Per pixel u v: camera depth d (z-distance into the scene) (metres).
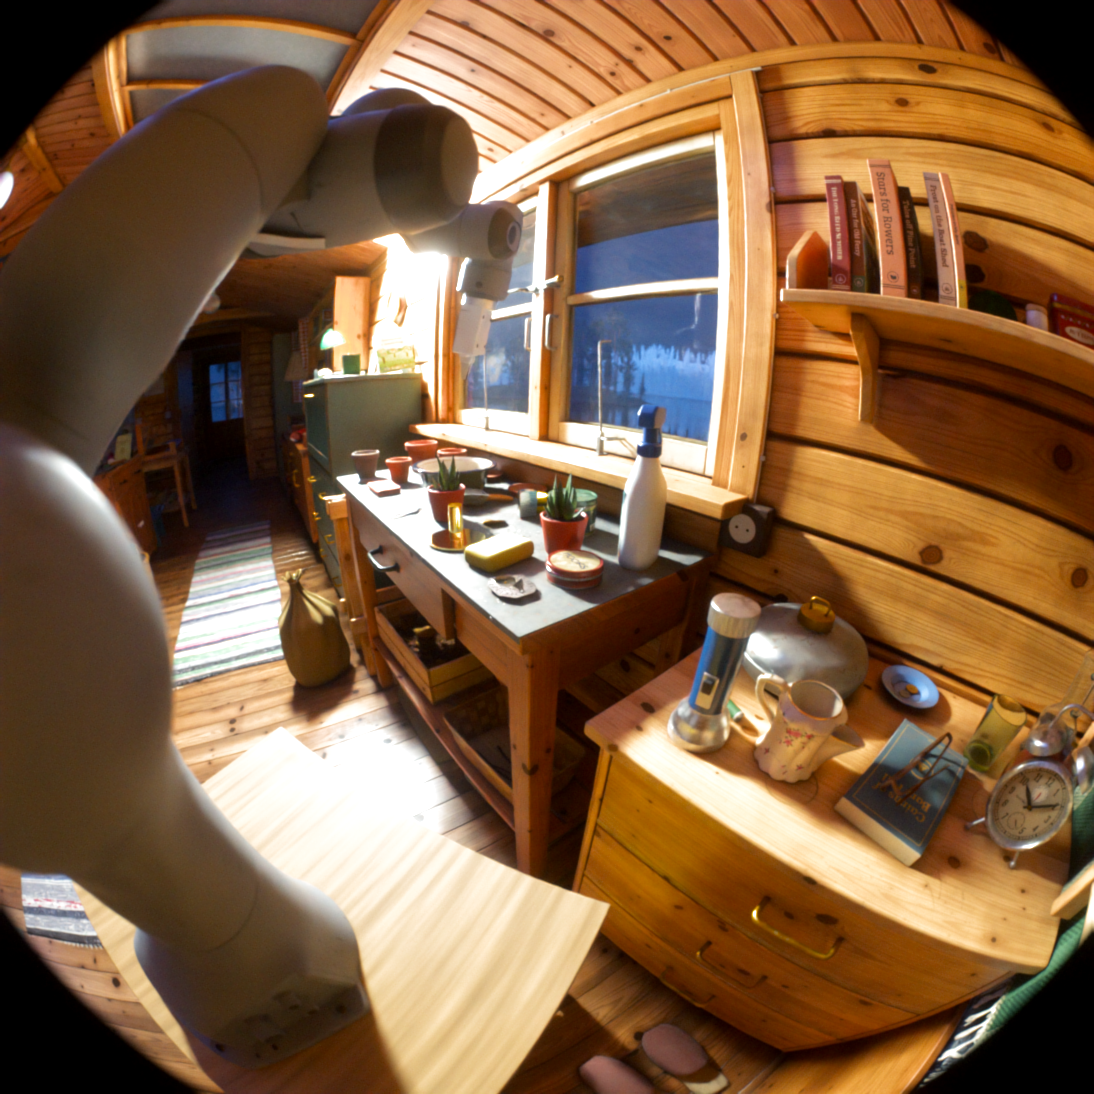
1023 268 0.201
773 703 0.452
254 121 0.076
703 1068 0.235
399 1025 0.121
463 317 0.611
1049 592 0.275
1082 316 0.117
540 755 0.577
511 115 0.691
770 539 0.649
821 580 0.586
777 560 0.645
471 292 0.619
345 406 1.400
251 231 0.123
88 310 0.059
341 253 1.766
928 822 0.218
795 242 0.472
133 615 0.053
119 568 0.051
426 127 0.150
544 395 1.082
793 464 0.590
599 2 0.270
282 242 0.199
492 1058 0.105
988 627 0.362
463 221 0.481
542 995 0.165
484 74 0.528
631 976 0.514
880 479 0.482
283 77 0.075
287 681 1.361
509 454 1.020
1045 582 0.281
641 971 0.524
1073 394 0.200
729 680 0.366
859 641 0.458
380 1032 0.110
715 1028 0.343
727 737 0.405
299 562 2.367
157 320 0.089
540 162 0.807
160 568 2.074
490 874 0.273
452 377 1.473
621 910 0.509
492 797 0.790
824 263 0.434
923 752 0.272
